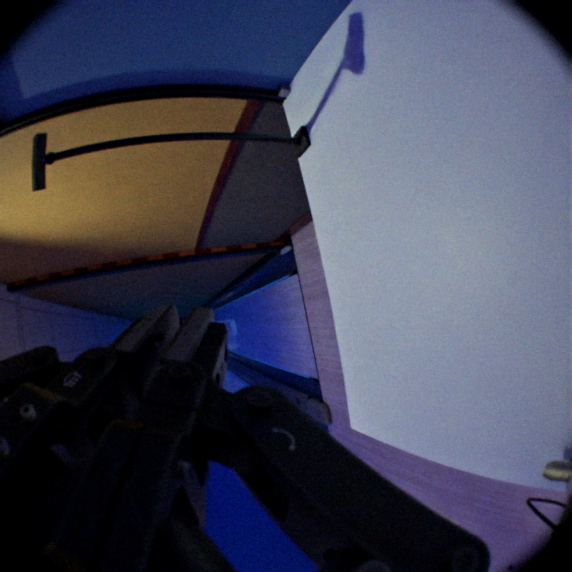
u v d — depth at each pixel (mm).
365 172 407
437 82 228
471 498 874
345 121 417
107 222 1281
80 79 304
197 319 82
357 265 472
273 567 3546
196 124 767
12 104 222
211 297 7218
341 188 473
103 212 1152
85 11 139
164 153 876
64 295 2659
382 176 375
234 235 2194
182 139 441
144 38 285
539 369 179
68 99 338
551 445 139
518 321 210
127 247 1789
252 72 488
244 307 4463
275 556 3973
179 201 1333
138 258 2115
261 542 4588
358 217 447
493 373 241
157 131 734
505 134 176
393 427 420
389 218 382
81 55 241
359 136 397
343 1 274
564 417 132
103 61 293
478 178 230
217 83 501
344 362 550
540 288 180
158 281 3380
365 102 359
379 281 426
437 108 247
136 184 1024
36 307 2257
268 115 810
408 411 385
